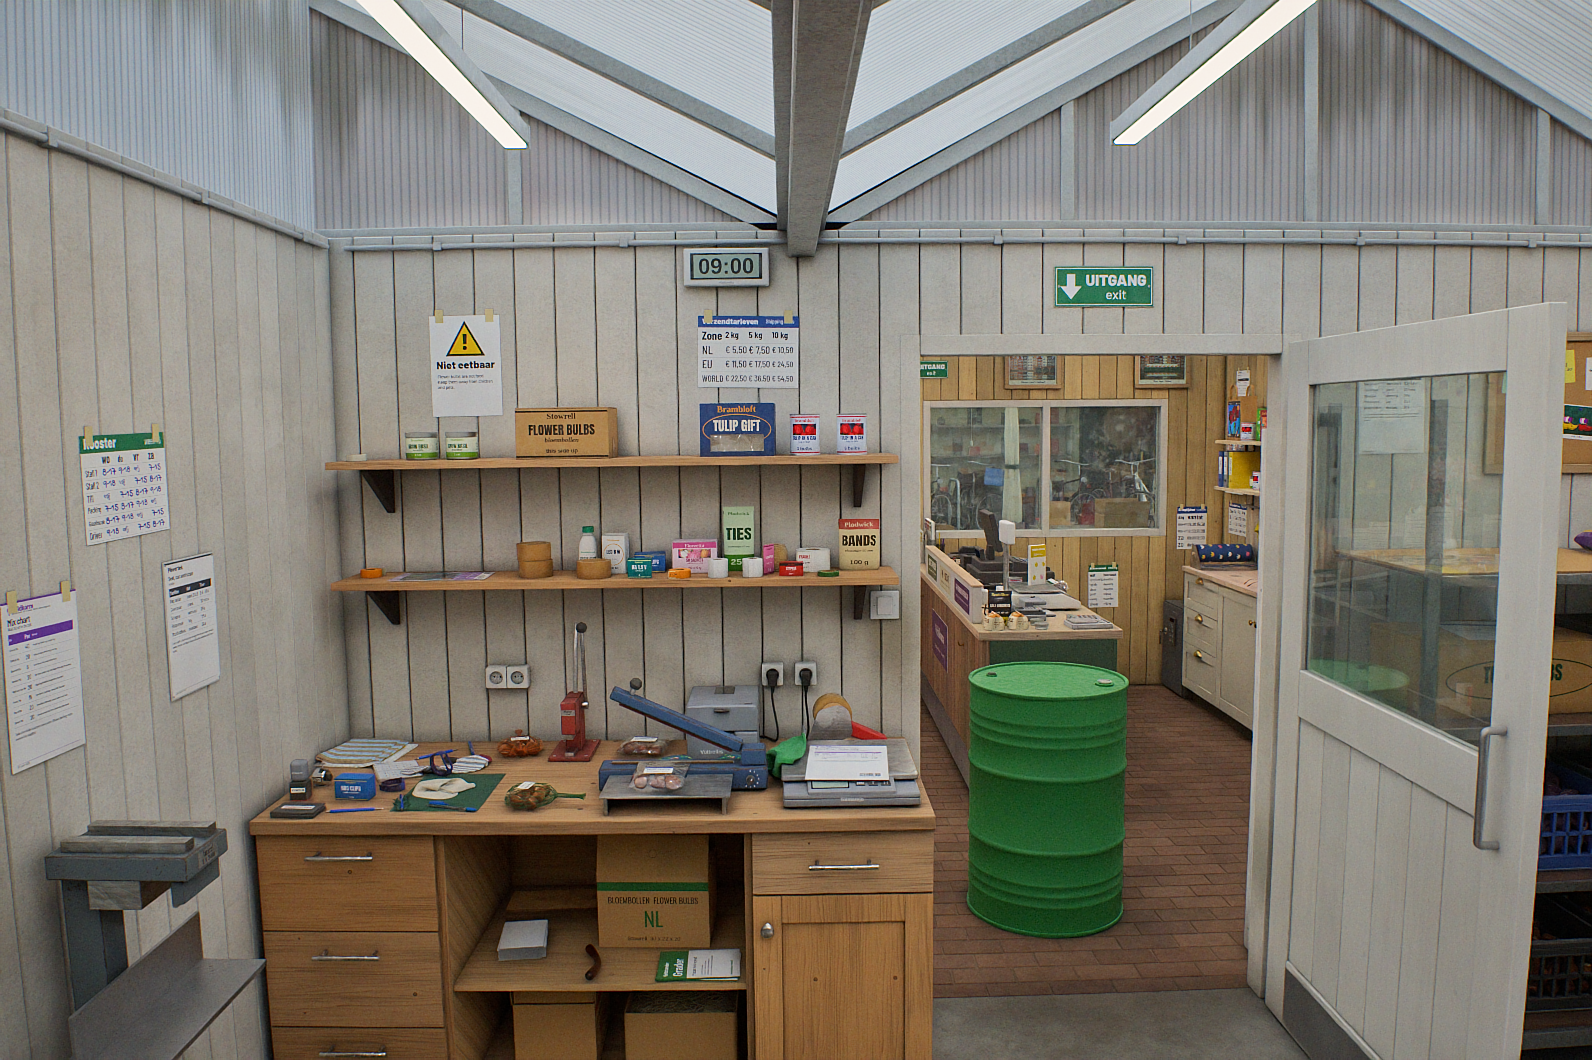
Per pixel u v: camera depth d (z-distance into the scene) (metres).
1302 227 3.310
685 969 2.830
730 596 3.360
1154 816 5.175
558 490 3.326
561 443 3.092
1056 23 2.380
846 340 3.297
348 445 3.305
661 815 2.713
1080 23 2.380
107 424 2.149
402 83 3.256
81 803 2.044
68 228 2.021
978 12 2.018
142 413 2.273
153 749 2.295
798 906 2.729
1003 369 7.585
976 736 4.118
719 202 3.283
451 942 2.764
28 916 1.879
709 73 2.160
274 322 2.894
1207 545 7.095
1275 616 3.387
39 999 1.897
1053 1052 3.223
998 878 4.039
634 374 3.298
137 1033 1.892
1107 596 7.731
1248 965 3.583
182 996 2.025
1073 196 3.299
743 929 3.078
